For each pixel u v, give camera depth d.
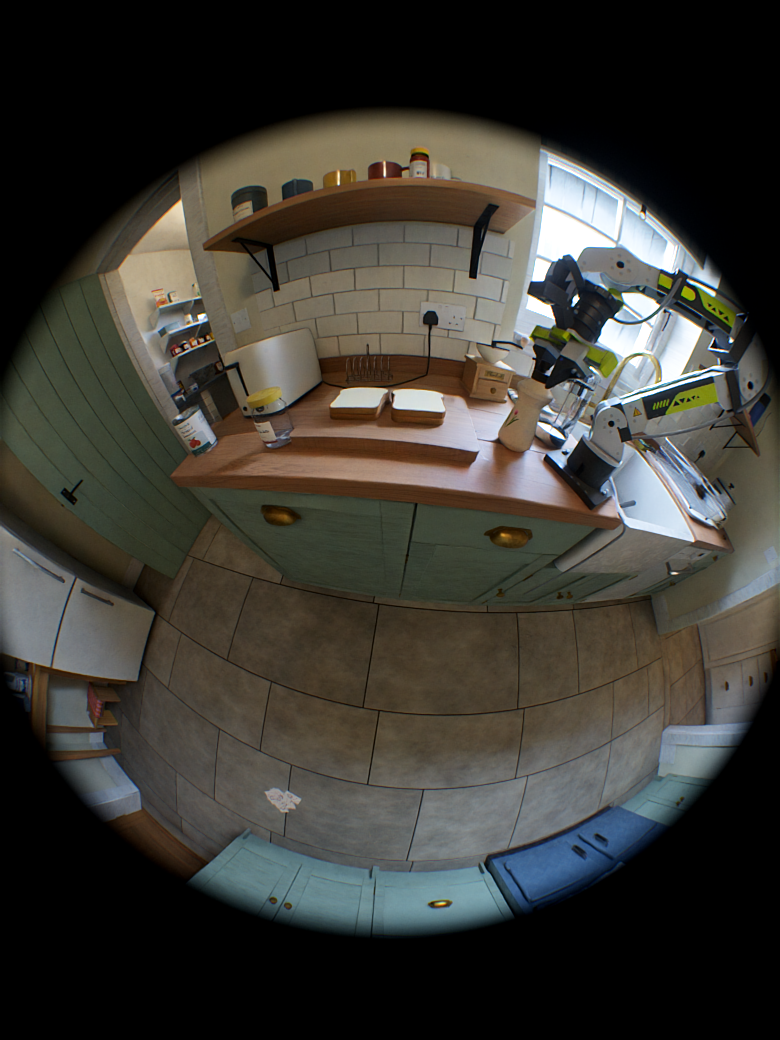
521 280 0.270
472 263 0.265
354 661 0.866
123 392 0.415
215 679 0.718
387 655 0.886
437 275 0.321
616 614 0.857
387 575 0.655
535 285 0.115
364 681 0.810
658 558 0.321
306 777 0.478
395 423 0.333
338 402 0.338
